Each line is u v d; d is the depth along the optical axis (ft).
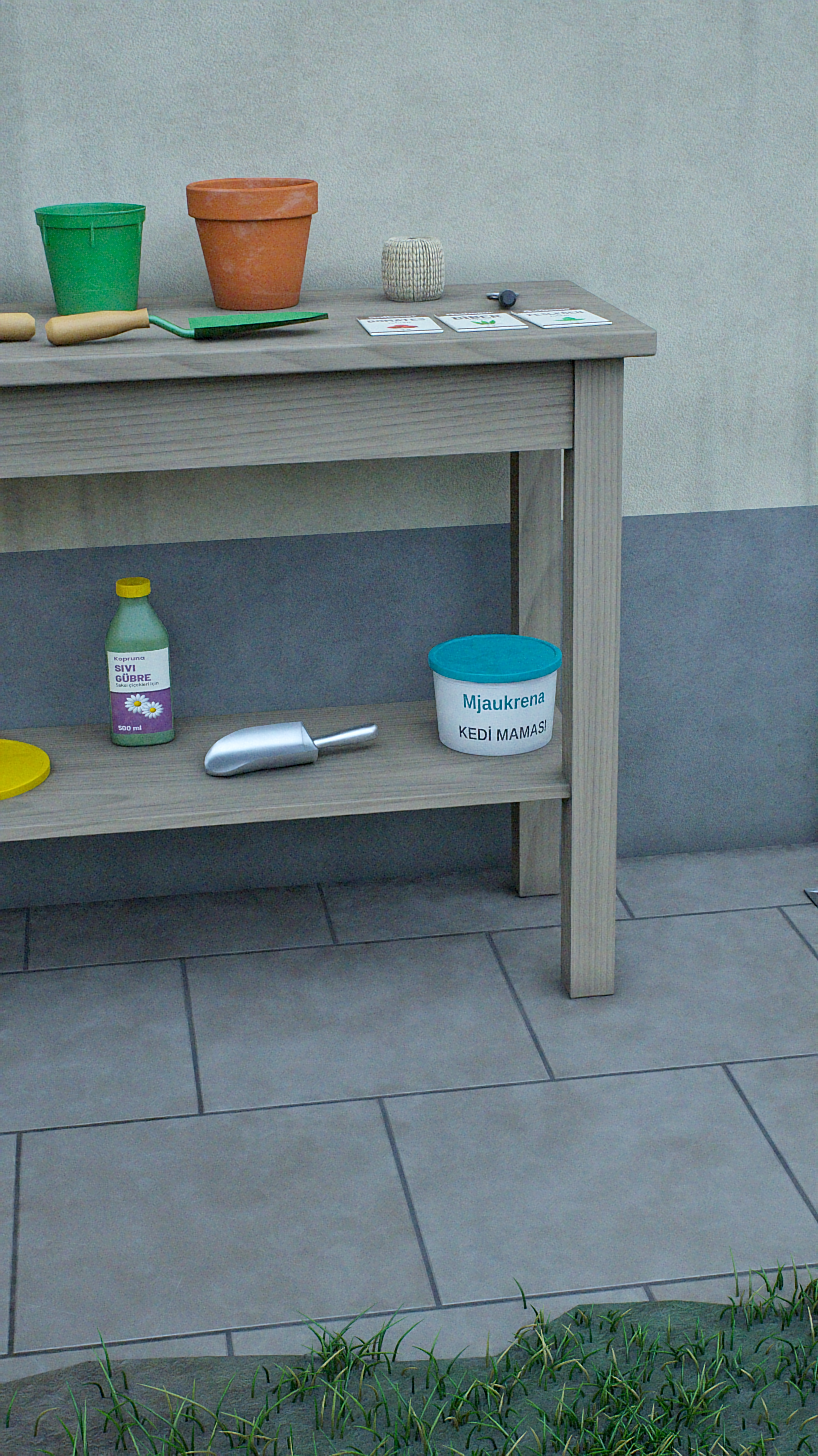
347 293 8.382
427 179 8.490
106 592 8.859
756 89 8.577
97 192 8.304
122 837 9.244
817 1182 7.037
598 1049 7.943
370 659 9.146
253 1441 5.773
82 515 8.731
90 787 8.127
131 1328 6.345
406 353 7.260
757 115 8.613
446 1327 6.319
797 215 8.781
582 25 8.382
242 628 9.007
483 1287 6.509
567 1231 6.791
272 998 8.397
